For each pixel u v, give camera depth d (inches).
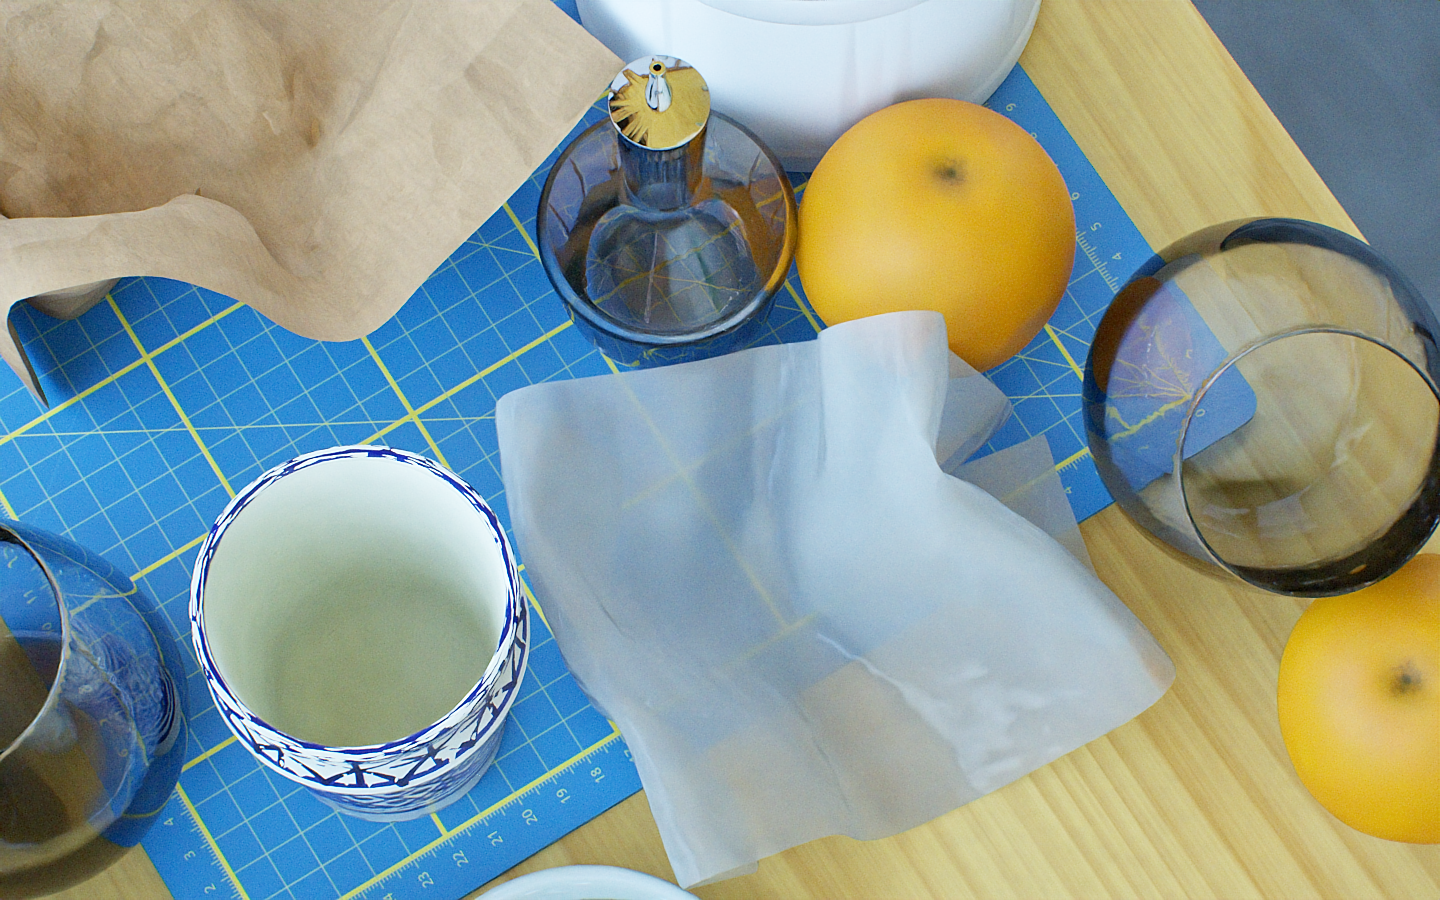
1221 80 44.53
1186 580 42.81
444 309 43.74
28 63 43.53
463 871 41.88
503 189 42.30
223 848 41.99
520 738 42.30
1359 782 40.16
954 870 41.91
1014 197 41.39
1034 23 44.50
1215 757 42.23
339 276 42.93
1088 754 42.26
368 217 42.83
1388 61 79.53
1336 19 79.81
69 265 40.62
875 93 42.44
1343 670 40.09
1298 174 44.18
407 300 43.78
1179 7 44.80
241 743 42.32
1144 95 44.49
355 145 43.20
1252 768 42.19
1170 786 42.14
